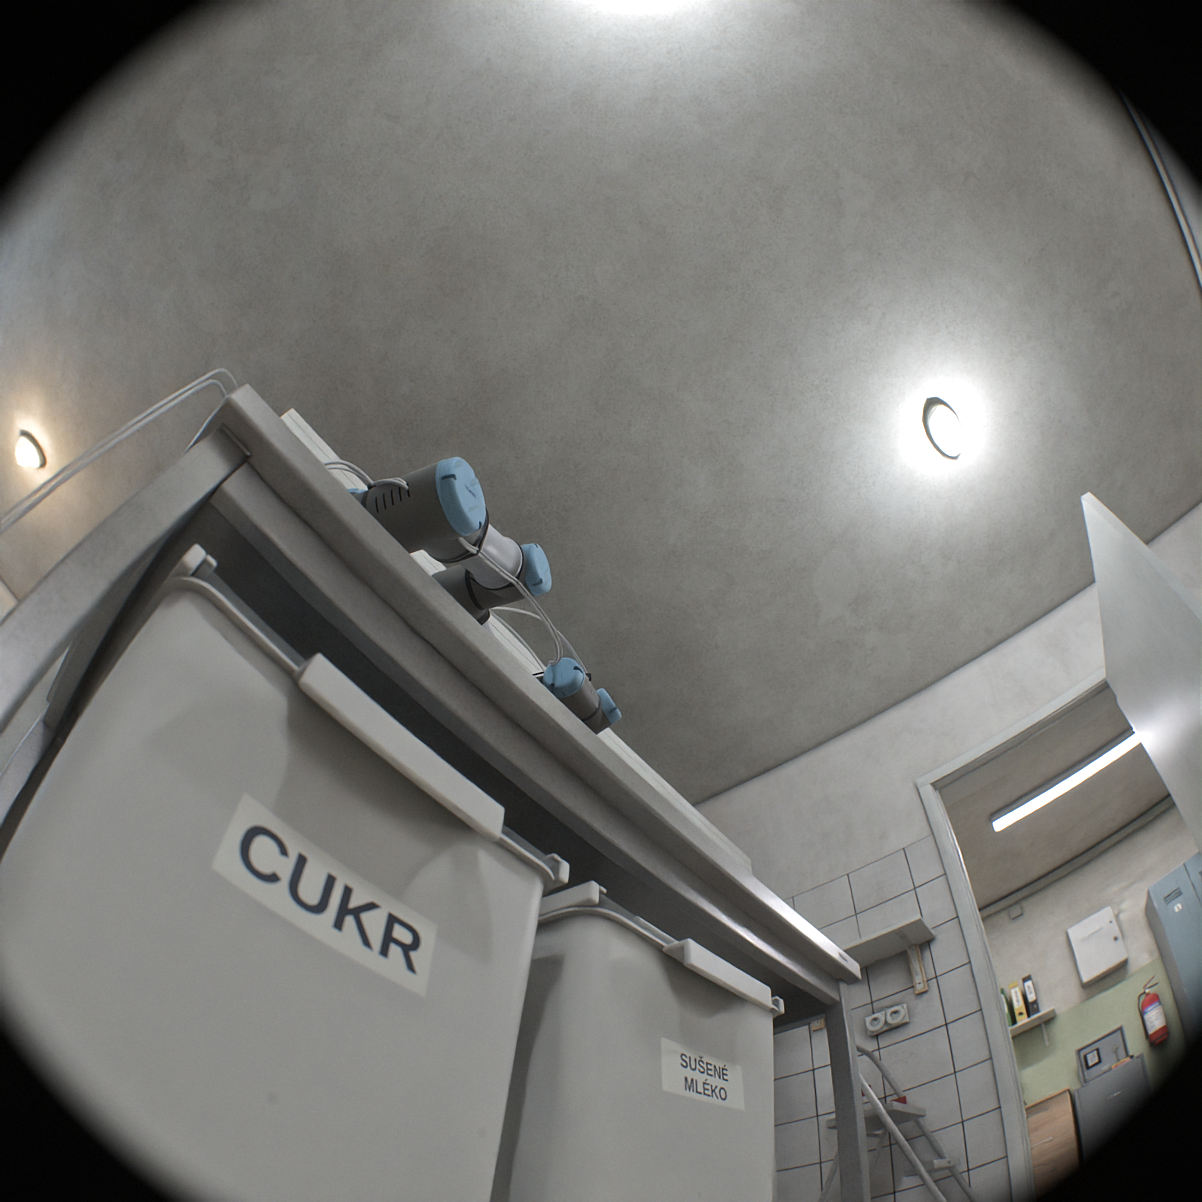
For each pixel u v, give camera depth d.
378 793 0.437
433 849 0.451
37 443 2.224
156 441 2.255
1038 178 1.541
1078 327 1.840
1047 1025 2.970
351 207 1.786
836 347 2.019
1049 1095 2.206
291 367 2.108
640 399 2.168
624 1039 0.491
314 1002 0.305
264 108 1.528
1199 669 1.205
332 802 0.399
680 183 1.745
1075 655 2.315
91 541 0.338
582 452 2.283
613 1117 0.423
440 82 1.540
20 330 1.890
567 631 2.708
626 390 2.152
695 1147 0.466
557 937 0.559
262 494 0.517
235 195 1.715
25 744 0.617
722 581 2.550
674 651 2.744
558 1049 0.463
